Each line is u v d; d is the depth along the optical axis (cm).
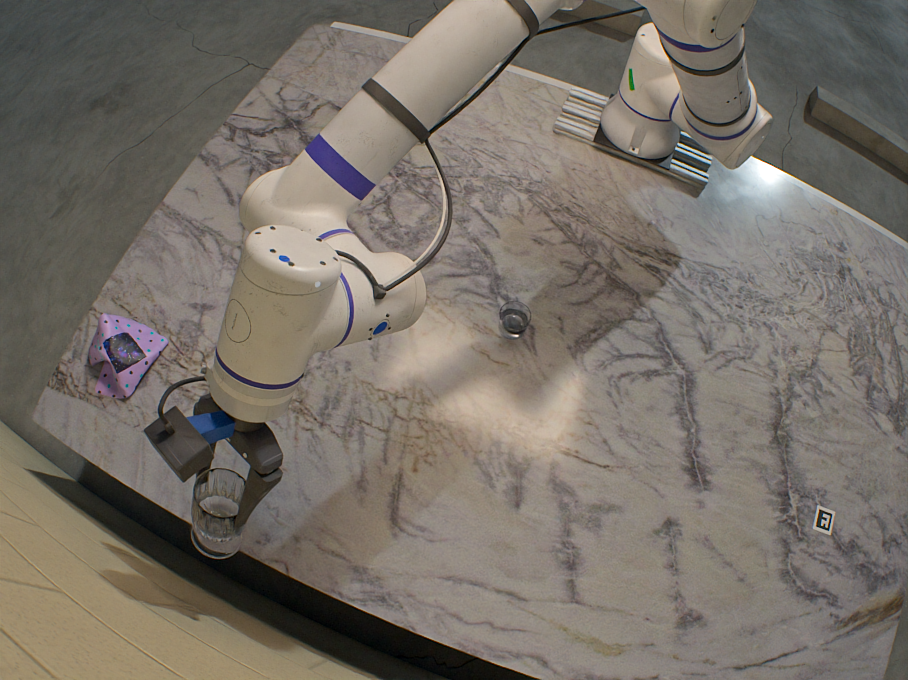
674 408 112.6
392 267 69.8
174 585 94.6
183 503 100.4
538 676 91.8
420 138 70.9
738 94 87.8
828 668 91.0
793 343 119.9
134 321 112.7
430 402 110.8
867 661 90.9
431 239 125.2
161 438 58.3
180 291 117.6
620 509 104.3
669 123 125.6
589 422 110.7
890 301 126.9
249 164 131.9
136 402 107.4
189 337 113.6
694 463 108.2
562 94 145.9
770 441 110.6
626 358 116.4
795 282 126.5
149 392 108.4
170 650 52.3
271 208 69.5
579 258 125.2
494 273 122.6
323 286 55.8
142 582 79.8
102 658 36.9
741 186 137.2
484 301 119.8
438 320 117.6
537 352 115.9
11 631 28.6
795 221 134.2
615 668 92.6
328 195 69.3
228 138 135.2
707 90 84.4
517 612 96.3
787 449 110.0
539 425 110.0
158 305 116.1
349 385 111.3
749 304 123.2
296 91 142.4
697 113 99.7
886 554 100.7
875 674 89.5
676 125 128.6
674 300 122.4
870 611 95.6
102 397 107.3
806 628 94.9
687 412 112.4
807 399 114.7
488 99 143.5
